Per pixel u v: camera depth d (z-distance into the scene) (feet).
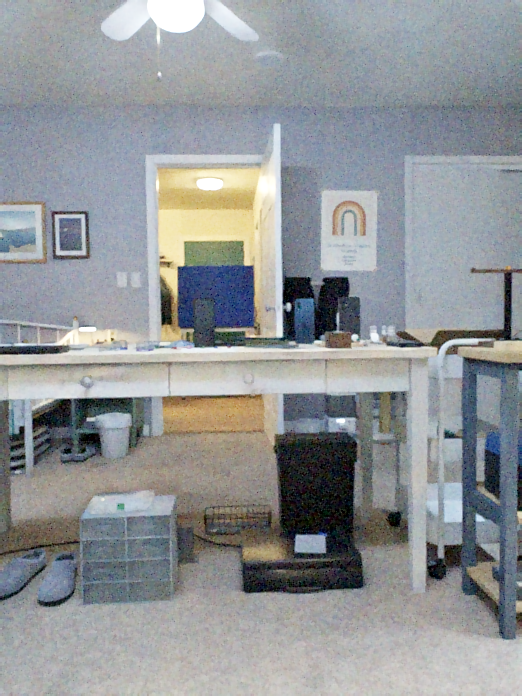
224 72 11.162
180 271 18.875
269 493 8.600
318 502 6.861
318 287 13.188
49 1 8.619
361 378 5.305
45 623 4.956
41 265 12.802
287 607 5.171
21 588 5.557
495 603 5.188
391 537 6.794
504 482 4.548
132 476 9.667
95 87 11.781
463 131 13.203
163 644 4.605
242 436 12.896
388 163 13.139
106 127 12.735
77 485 9.176
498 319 13.520
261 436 12.865
